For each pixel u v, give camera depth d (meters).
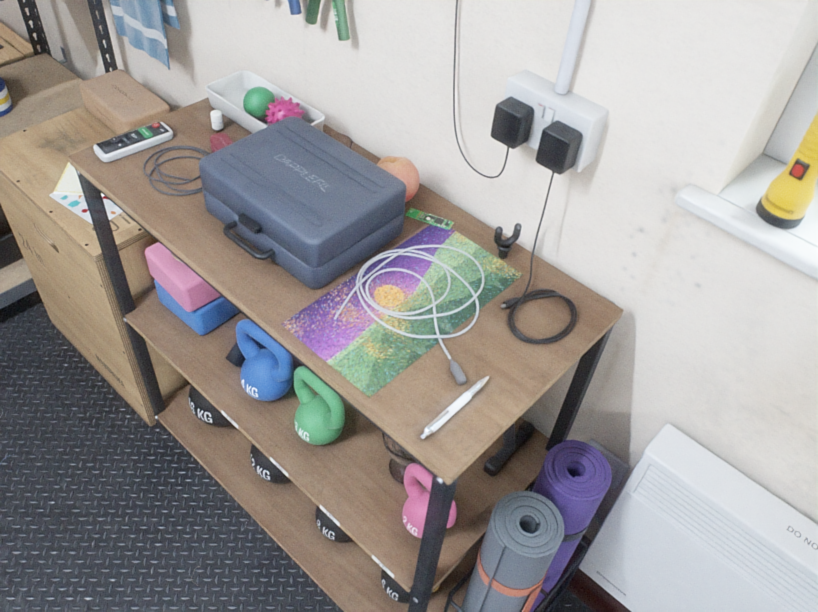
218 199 1.122
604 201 1.065
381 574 1.500
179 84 1.788
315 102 1.435
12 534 1.661
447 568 1.196
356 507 1.260
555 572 1.309
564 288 1.112
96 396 1.939
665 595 1.290
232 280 1.075
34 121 1.915
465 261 1.137
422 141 1.275
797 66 0.880
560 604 1.639
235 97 1.410
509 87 1.027
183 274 1.408
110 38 1.820
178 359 1.455
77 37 2.070
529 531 1.110
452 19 1.089
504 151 1.152
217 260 1.102
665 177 0.974
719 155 0.904
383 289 1.082
